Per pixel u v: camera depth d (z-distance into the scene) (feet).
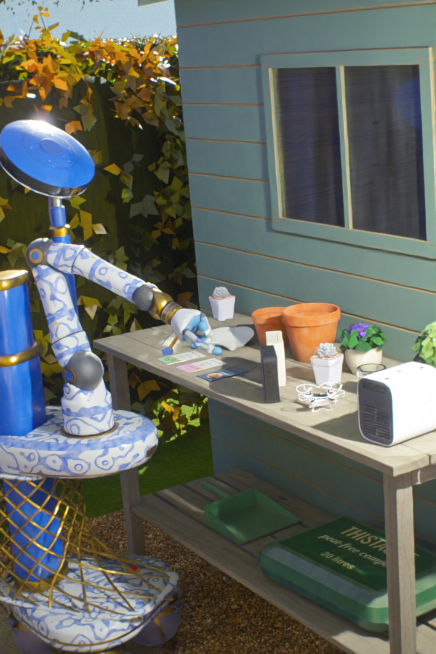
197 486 12.670
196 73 12.437
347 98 13.924
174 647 11.359
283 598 9.980
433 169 9.423
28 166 10.130
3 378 10.382
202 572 12.938
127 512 12.330
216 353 9.649
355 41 10.000
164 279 15.787
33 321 15.442
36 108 14.640
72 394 10.190
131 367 16.040
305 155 13.753
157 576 10.911
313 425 8.851
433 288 9.766
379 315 10.500
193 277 17.163
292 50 10.835
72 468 10.125
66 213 15.420
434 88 9.259
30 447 10.230
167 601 10.905
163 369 10.699
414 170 14.656
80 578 10.605
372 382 8.255
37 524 10.513
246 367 10.543
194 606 12.200
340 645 9.176
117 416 10.751
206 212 12.849
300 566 9.885
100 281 10.101
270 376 9.362
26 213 15.118
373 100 14.131
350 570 9.644
